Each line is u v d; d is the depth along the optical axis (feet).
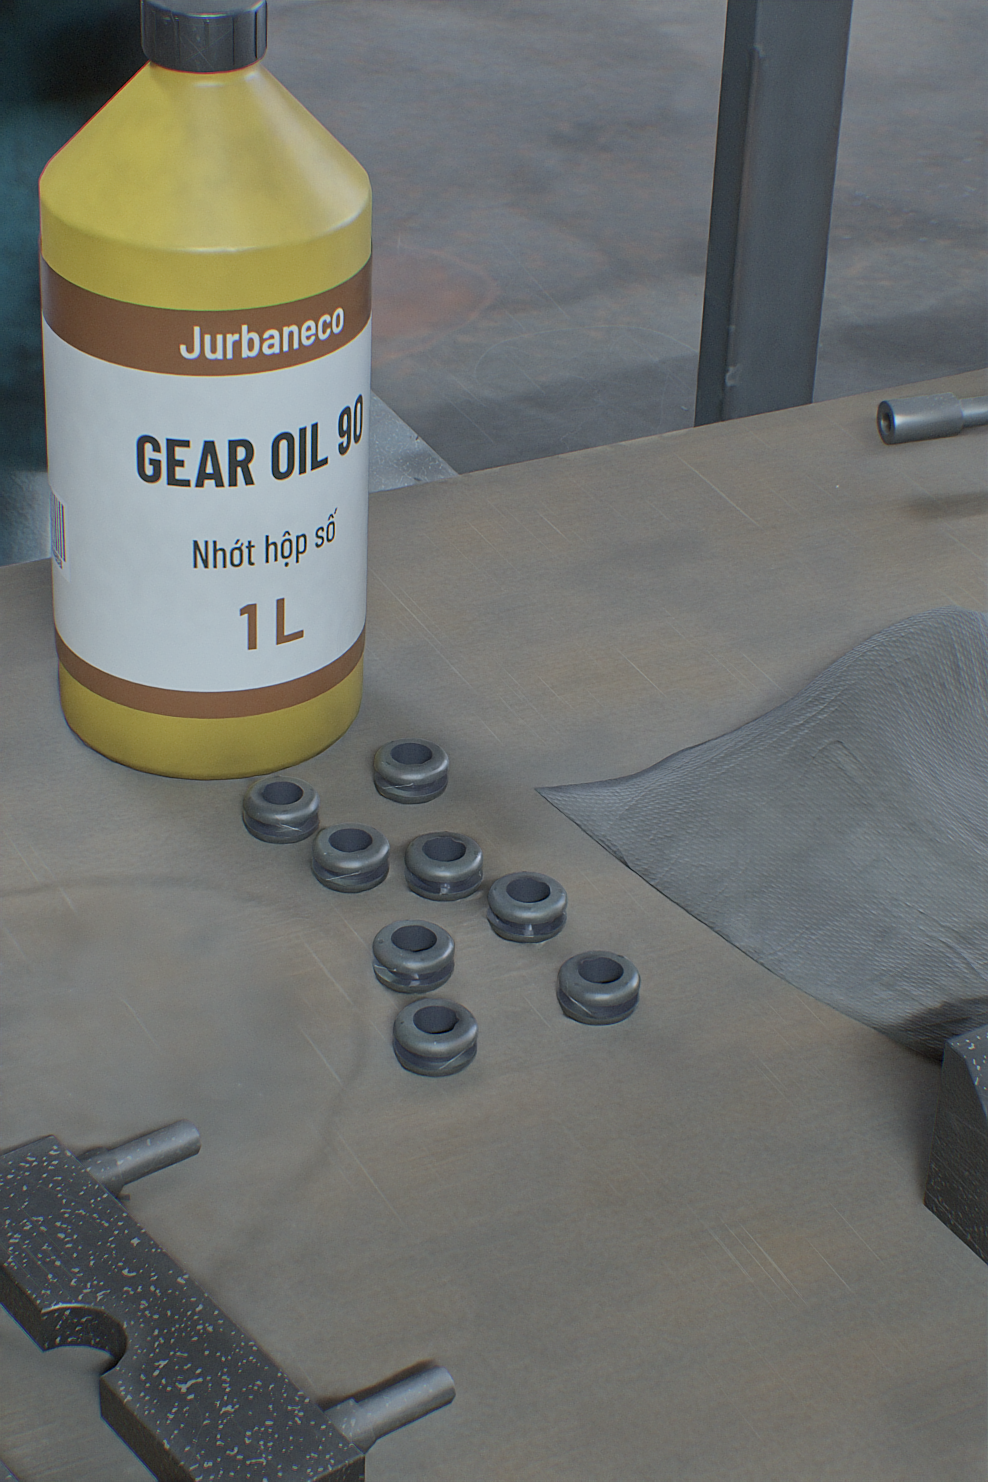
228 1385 2.333
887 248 6.150
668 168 6.442
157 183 2.794
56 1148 2.548
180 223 2.785
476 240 6.109
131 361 2.845
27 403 4.587
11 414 4.601
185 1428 2.295
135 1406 2.312
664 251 6.099
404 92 6.734
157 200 2.791
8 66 4.329
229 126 2.804
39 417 4.598
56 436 2.962
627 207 6.269
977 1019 2.801
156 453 2.886
